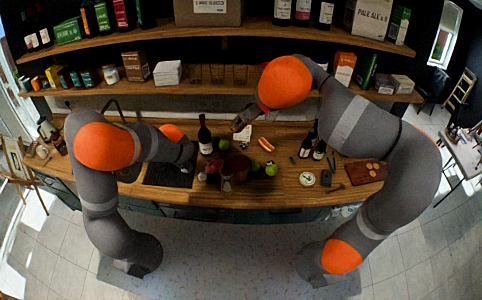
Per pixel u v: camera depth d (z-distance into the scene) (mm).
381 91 888
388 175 320
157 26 826
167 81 943
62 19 939
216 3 703
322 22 743
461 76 2369
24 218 1346
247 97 1284
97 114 445
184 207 1078
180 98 1309
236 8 708
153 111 1398
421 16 795
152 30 776
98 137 384
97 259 1278
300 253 816
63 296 832
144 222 950
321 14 726
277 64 446
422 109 3023
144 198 999
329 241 537
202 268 774
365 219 394
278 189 1025
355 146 352
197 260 806
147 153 585
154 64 1149
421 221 1384
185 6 720
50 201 1651
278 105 504
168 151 673
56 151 1178
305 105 1299
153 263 735
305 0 703
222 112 1372
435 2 701
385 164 1070
